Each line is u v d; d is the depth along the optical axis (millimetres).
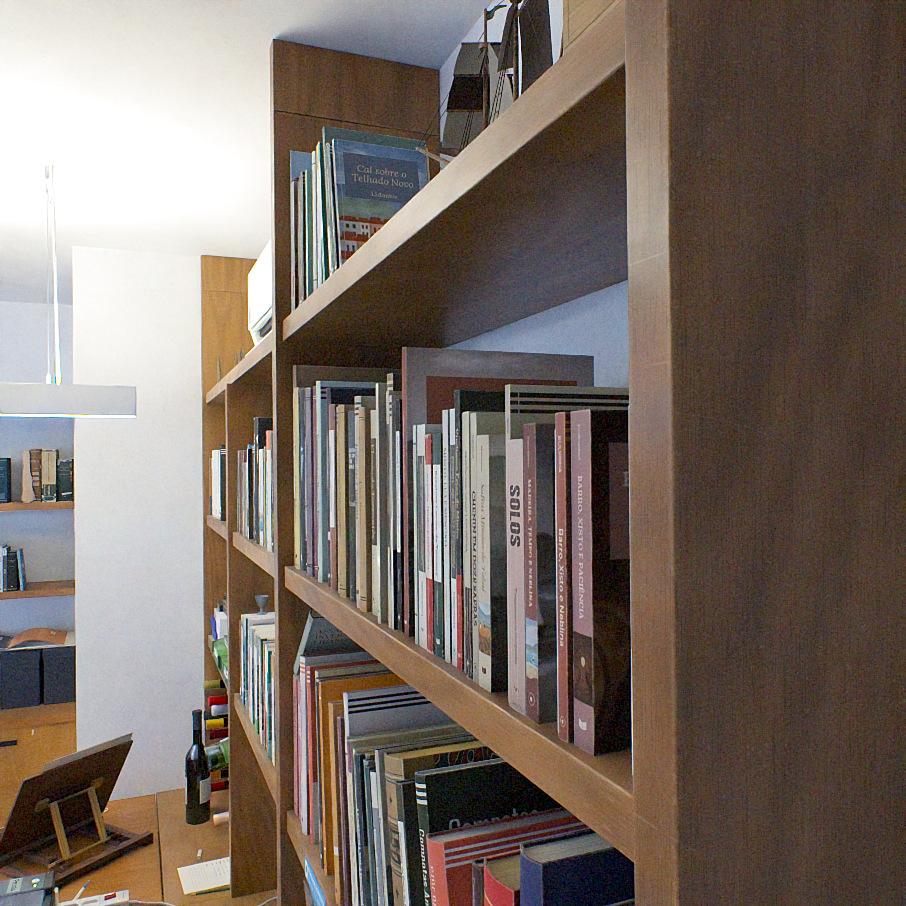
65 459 3871
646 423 382
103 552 2669
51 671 3740
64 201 2197
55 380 3595
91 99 1586
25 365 3550
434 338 1344
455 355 820
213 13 1288
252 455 1851
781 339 389
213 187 2098
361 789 967
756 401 382
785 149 391
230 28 1333
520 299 1027
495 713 573
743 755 378
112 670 2677
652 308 377
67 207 2249
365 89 1422
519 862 634
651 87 376
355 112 1415
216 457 2572
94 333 2664
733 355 377
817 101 399
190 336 2779
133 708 2701
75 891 2076
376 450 875
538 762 513
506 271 874
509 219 686
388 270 864
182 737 2759
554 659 536
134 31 1339
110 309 2683
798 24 394
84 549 2647
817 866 395
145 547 2719
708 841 370
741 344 379
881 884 411
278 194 1362
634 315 390
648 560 381
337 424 1075
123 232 2496
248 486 1848
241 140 1795
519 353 848
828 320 400
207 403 2734
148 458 2725
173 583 2752
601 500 476
